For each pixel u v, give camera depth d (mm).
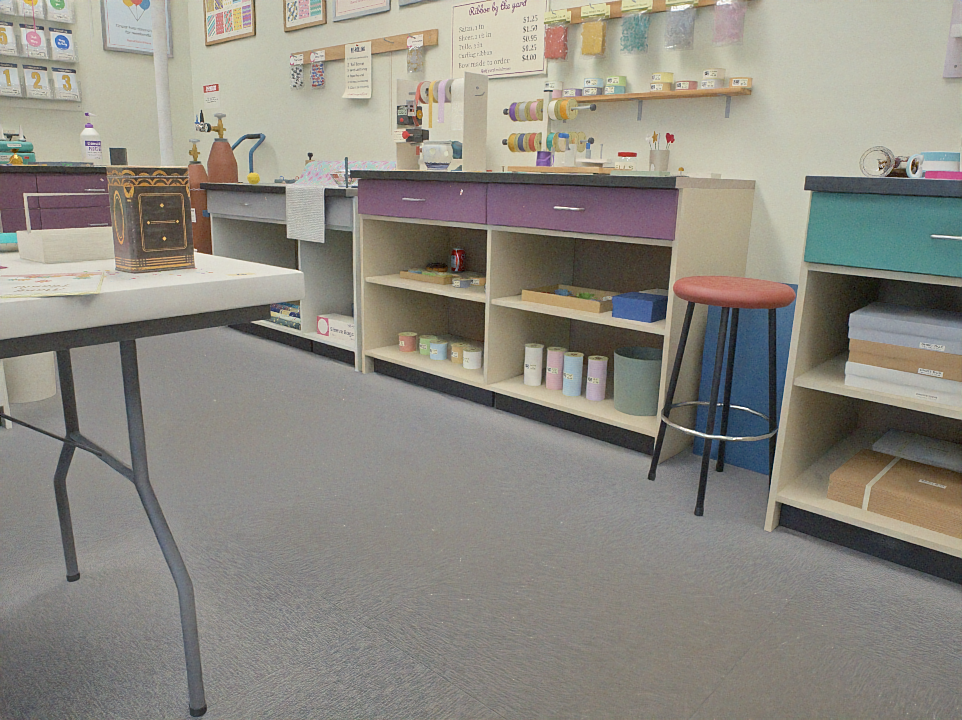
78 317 853
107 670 1279
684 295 1899
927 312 1726
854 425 2345
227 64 4580
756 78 2399
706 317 2360
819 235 1638
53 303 829
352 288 3707
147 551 1689
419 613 1482
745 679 1301
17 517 1830
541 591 1573
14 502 1911
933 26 2032
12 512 1855
